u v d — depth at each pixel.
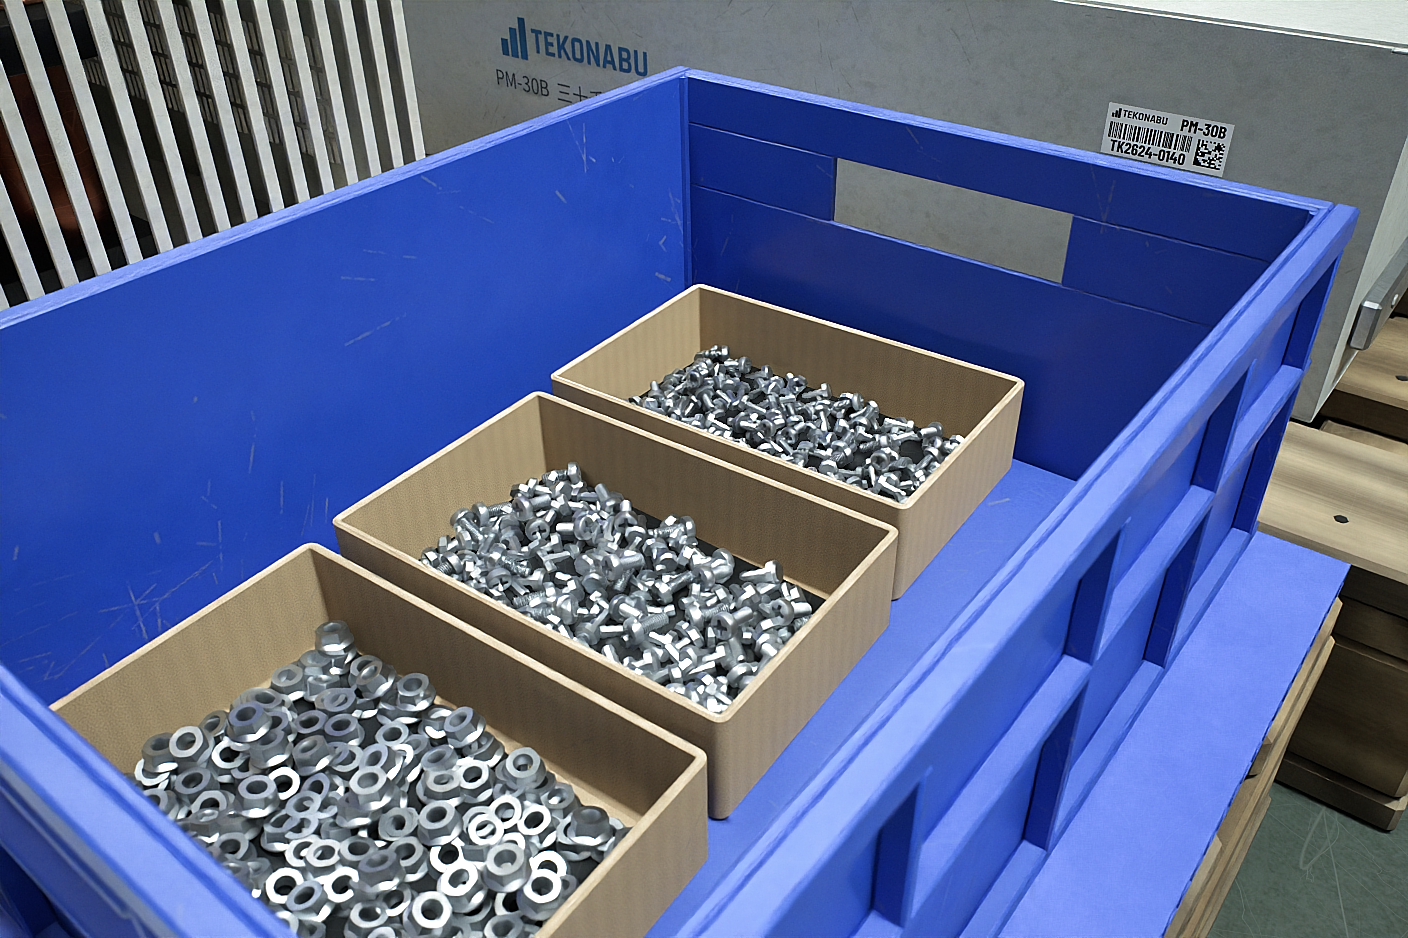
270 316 0.404
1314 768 0.550
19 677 0.376
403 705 0.373
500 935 0.312
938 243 0.663
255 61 0.732
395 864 0.319
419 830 0.333
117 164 0.870
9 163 0.633
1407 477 0.537
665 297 0.583
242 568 0.432
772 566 0.423
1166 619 0.389
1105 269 0.448
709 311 0.564
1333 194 0.521
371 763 0.352
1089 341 0.466
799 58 0.665
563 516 0.465
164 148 0.549
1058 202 0.447
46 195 0.514
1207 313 0.431
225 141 0.573
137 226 0.693
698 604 0.410
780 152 0.520
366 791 0.329
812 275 0.541
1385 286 0.576
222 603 0.373
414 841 0.333
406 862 0.328
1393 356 0.630
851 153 0.496
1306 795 0.559
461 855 0.329
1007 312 0.484
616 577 0.410
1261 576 0.464
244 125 0.778
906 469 0.481
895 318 0.522
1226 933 0.499
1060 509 0.254
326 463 0.447
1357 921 0.503
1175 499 0.350
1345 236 0.385
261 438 0.419
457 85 0.861
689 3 0.695
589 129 0.498
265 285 0.398
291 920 0.304
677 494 0.456
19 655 0.373
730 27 0.685
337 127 0.619
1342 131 0.507
